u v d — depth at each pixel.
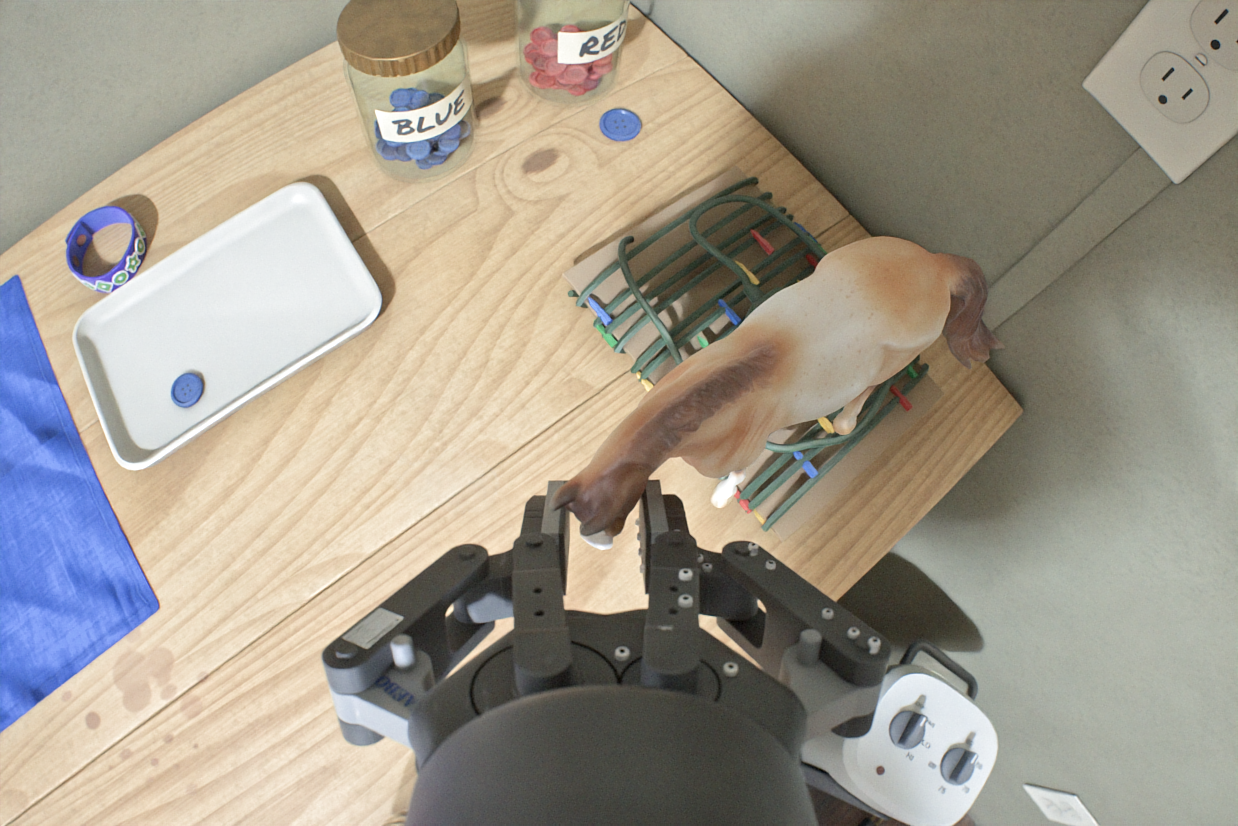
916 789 0.552
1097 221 0.344
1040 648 0.630
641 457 0.203
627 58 0.536
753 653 0.187
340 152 0.485
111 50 0.396
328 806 0.351
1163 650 0.476
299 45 0.511
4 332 0.417
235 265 0.446
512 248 0.471
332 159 0.483
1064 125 0.330
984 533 0.612
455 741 0.110
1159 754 0.540
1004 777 0.865
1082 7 0.281
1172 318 0.337
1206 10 0.227
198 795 0.344
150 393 0.412
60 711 0.346
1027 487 0.526
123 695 0.356
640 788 0.091
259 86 0.501
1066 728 0.663
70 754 0.339
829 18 0.419
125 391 0.410
